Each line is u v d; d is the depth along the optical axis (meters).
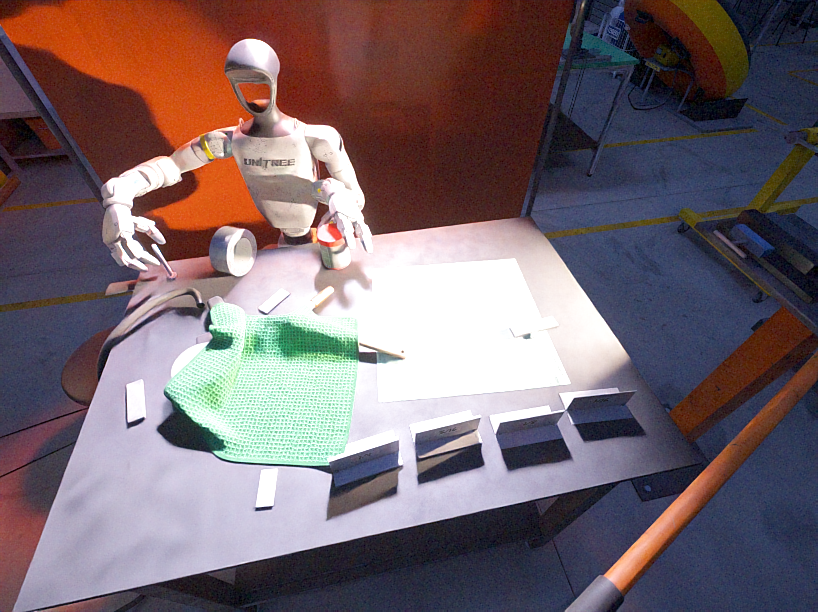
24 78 1.179
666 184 2.913
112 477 0.677
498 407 0.759
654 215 2.654
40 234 2.566
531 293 0.963
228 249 0.929
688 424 1.345
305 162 1.051
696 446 1.581
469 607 1.251
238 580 1.133
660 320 2.038
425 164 1.642
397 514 0.634
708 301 2.125
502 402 0.766
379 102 1.430
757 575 1.301
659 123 3.610
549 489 0.658
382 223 1.824
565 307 0.931
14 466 1.560
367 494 0.655
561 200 2.783
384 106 1.445
